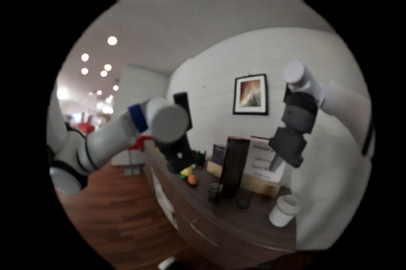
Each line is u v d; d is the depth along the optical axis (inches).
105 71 27.84
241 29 17.94
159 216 25.86
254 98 21.14
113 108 42.25
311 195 8.15
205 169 24.22
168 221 24.77
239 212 9.17
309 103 3.28
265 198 11.71
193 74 43.19
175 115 4.65
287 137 5.69
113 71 36.46
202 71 37.79
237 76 25.04
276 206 6.84
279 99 16.89
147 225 17.48
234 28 18.30
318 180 7.93
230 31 20.85
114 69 34.58
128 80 46.35
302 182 11.41
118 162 50.15
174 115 4.60
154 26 12.16
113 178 33.71
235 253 4.25
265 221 6.46
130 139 4.37
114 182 31.03
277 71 15.85
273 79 17.21
